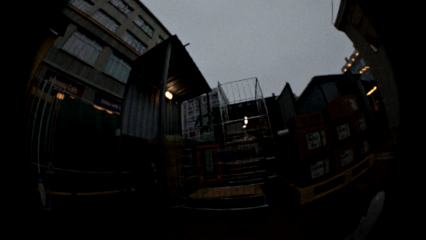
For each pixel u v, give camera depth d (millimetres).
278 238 389
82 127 1683
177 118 3248
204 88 3021
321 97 2304
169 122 2865
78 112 1564
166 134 2653
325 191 633
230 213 875
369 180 261
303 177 732
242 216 782
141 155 3585
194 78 2653
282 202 844
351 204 262
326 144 714
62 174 1085
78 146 1491
